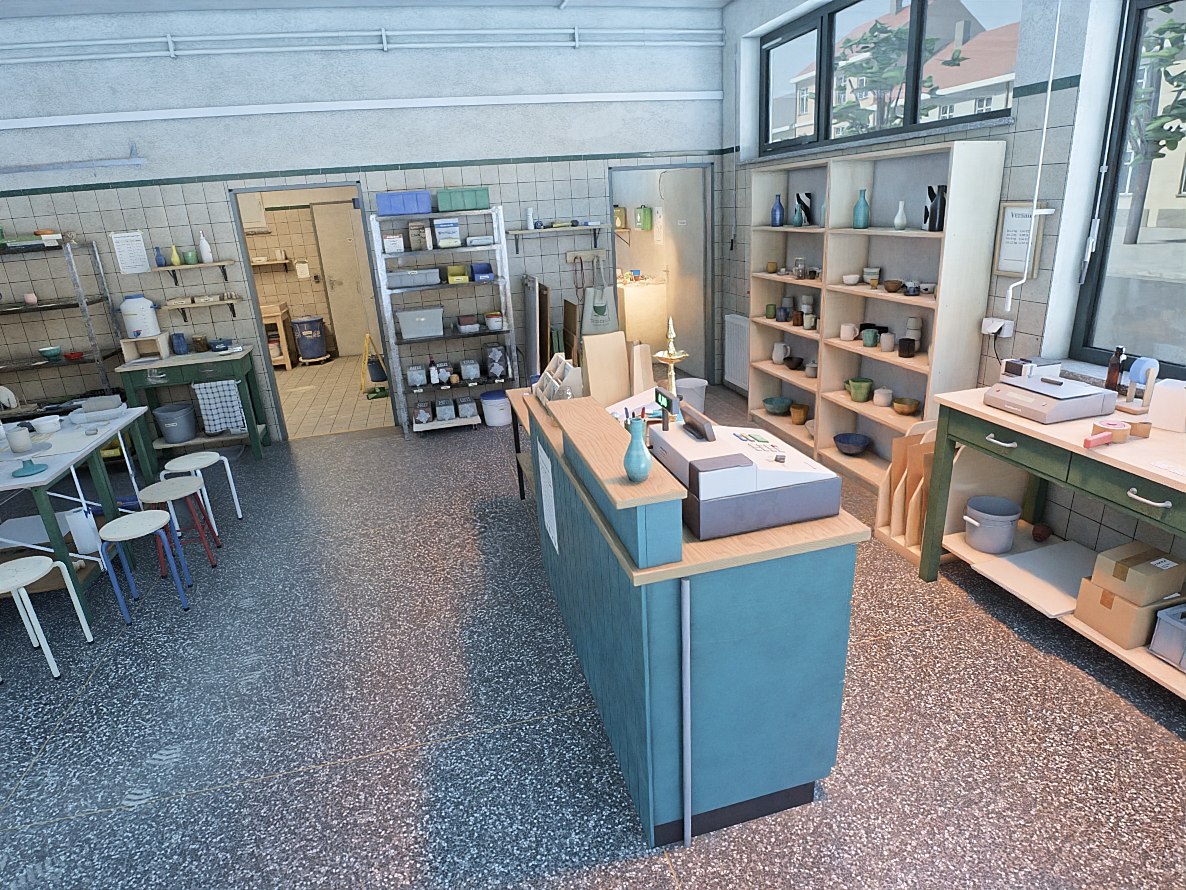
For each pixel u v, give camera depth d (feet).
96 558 10.790
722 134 19.063
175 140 15.780
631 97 18.063
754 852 6.039
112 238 16.073
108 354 16.000
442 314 18.696
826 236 13.276
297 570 11.588
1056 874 5.590
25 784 7.196
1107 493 6.995
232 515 13.993
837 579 5.657
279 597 10.766
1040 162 9.102
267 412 18.317
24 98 14.730
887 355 12.204
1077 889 5.446
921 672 8.182
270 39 15.630
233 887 5.957
